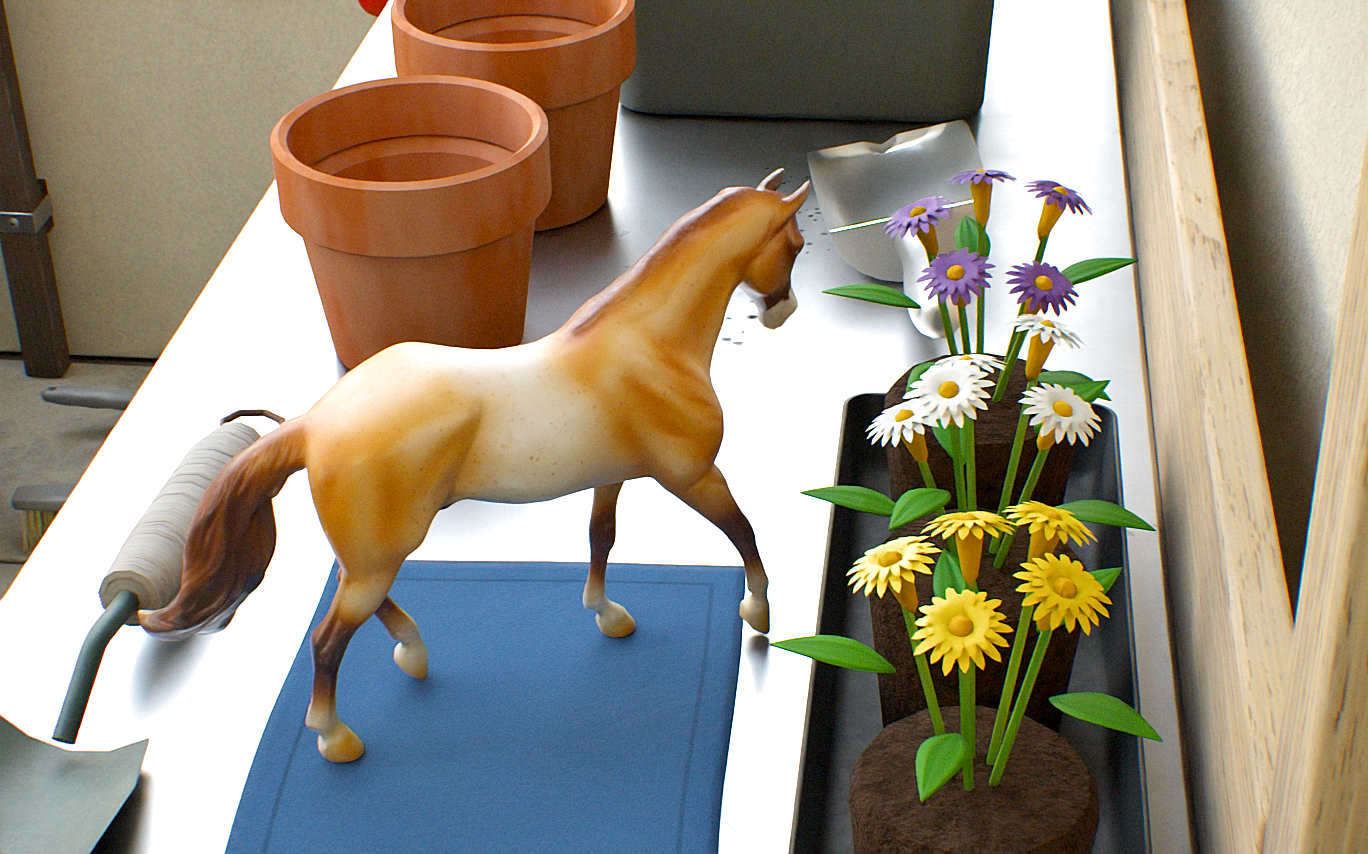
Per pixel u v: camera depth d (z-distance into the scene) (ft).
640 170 3.612
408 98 3.138
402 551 2.258
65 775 2.359
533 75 3.243
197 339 3.164
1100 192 3.512
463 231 2.884
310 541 2.733
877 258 3.244
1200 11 4.237
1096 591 1.834
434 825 2.292
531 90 3.254
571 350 2.296
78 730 2.381
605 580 2.649
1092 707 1.864
